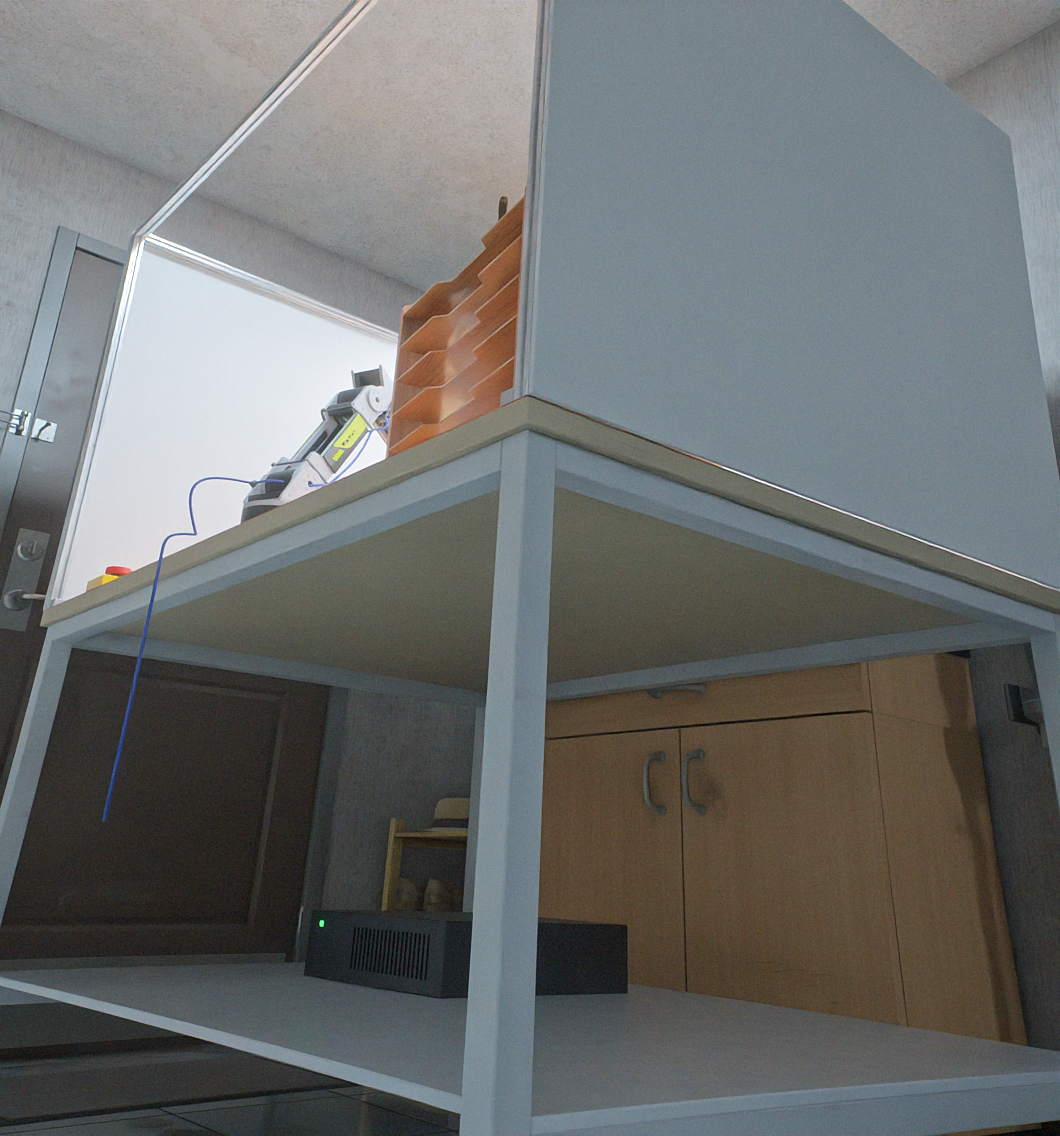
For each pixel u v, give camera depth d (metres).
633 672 1.979
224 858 2.468
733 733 1.922
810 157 1.353
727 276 1.166
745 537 1.102
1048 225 2.147
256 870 2.510
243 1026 1.112
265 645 1.899
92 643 1.810
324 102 2.580
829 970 1.661
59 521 2.458
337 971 1.607
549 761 2.268
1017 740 1.883
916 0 2.242
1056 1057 1.238
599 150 1.085
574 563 1.326
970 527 1.338
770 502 1.107
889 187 1.466
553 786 2.236
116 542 1.930
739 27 1.329
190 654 1.908
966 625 1.522
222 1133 1.604
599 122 1.098
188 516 2.030
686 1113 0.825
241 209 3.001
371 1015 1.229
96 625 1.645
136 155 2.806
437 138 2.679
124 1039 2.246
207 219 2.943
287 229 3.079
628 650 1.811
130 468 1.987
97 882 2.294
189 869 2.414
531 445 0.929
